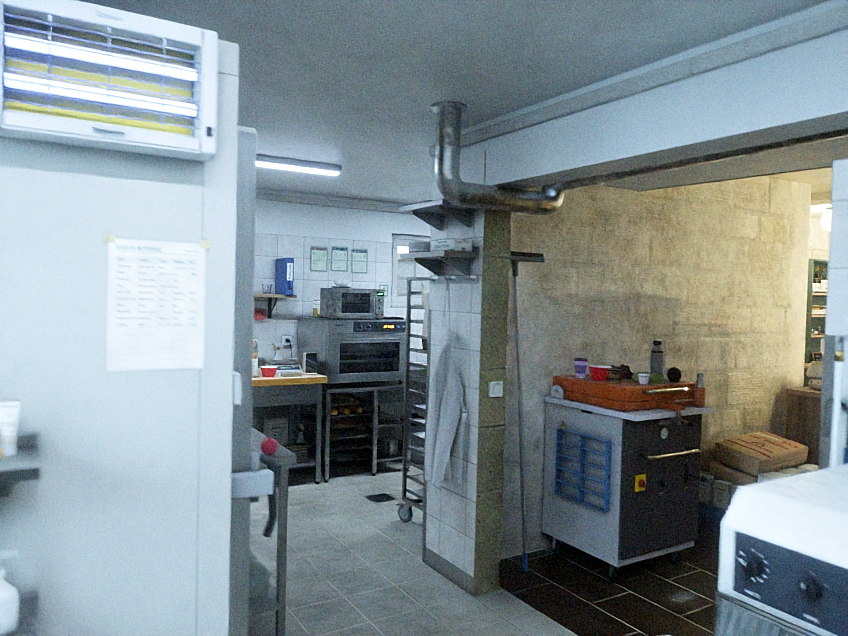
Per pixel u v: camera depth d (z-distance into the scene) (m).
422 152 4.224
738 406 5.202
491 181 3.385
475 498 3.480
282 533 2.874
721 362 5.063
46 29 1.397
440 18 2.174
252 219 1.764
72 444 1.472
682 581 3.746
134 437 1.539
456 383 3.584
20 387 1.416
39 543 1.445
